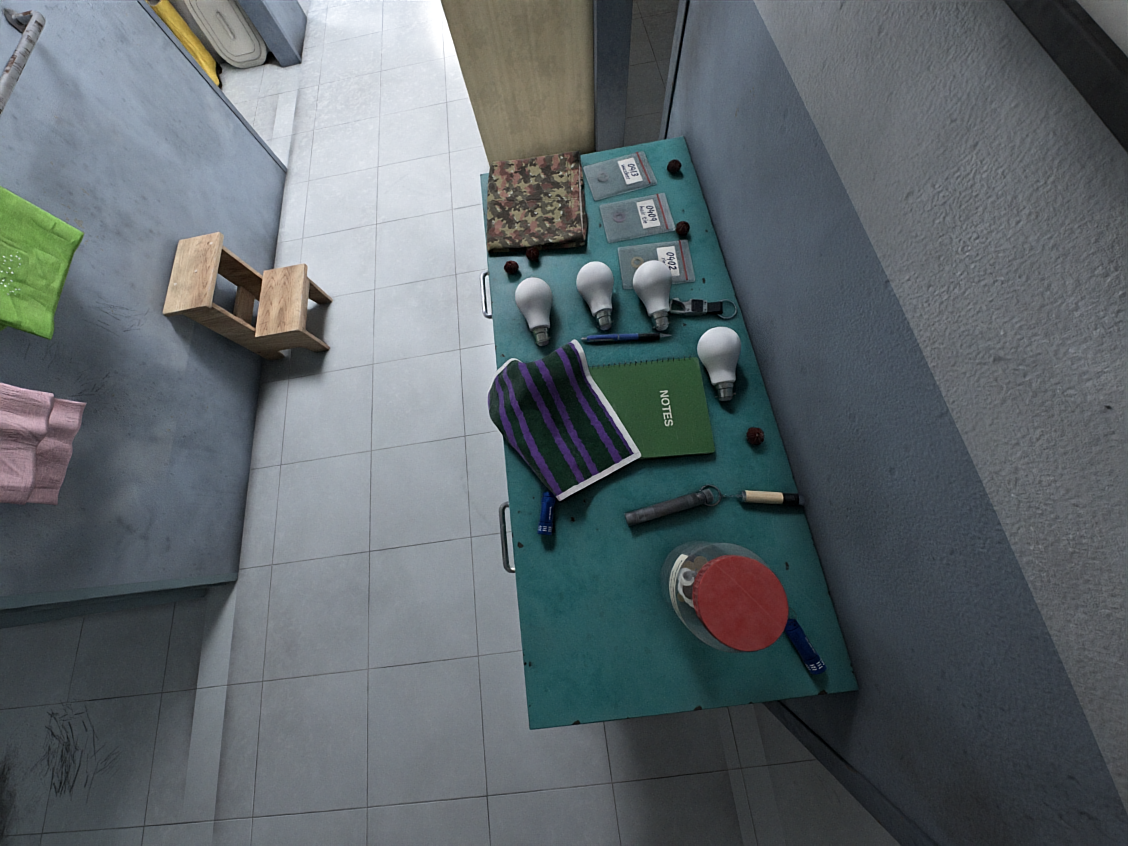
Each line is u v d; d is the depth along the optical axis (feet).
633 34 6.795
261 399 5.294
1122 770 0.671
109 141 3.882
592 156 2.291
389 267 5.756
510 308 2.031
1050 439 0.715
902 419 1.050
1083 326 0.642
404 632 4.243
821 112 1.165
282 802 3.871
